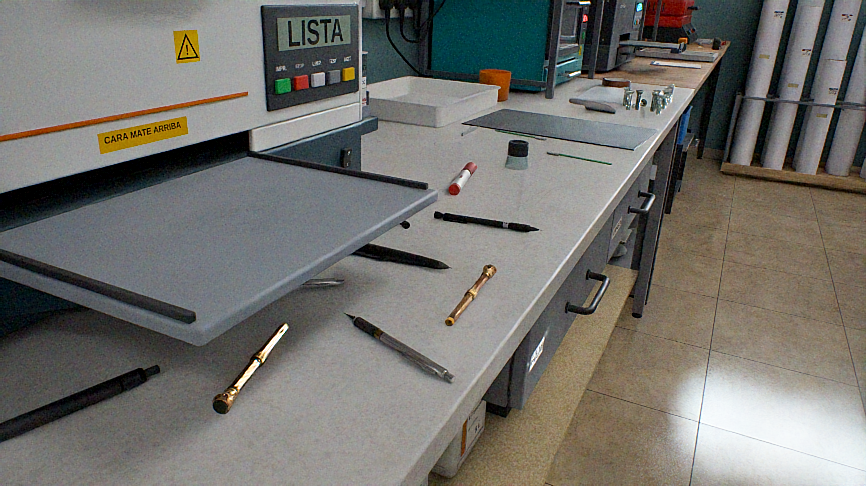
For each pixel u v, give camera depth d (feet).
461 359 1.732
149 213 1.758
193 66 2.048
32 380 1.565
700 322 7.854
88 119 1.753
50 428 1.405
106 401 1.501
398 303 2.020
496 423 4.955
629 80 6.883
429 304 2.022
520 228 2.651
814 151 13.631
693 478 5.311
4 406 1.468
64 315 1.864
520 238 2.588
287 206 1.859
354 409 1.511
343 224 1.741
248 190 1.982
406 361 1.712
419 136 4.238
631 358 7.015
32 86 1.597
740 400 6.367
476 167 3.427
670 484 5.235
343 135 2.918
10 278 1.423
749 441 5.784
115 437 1.386
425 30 6.235
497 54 6.109
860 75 13.375
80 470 1.291
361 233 1.686
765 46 13.395
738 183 13.806
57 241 1.552
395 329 1.868
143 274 1.403
